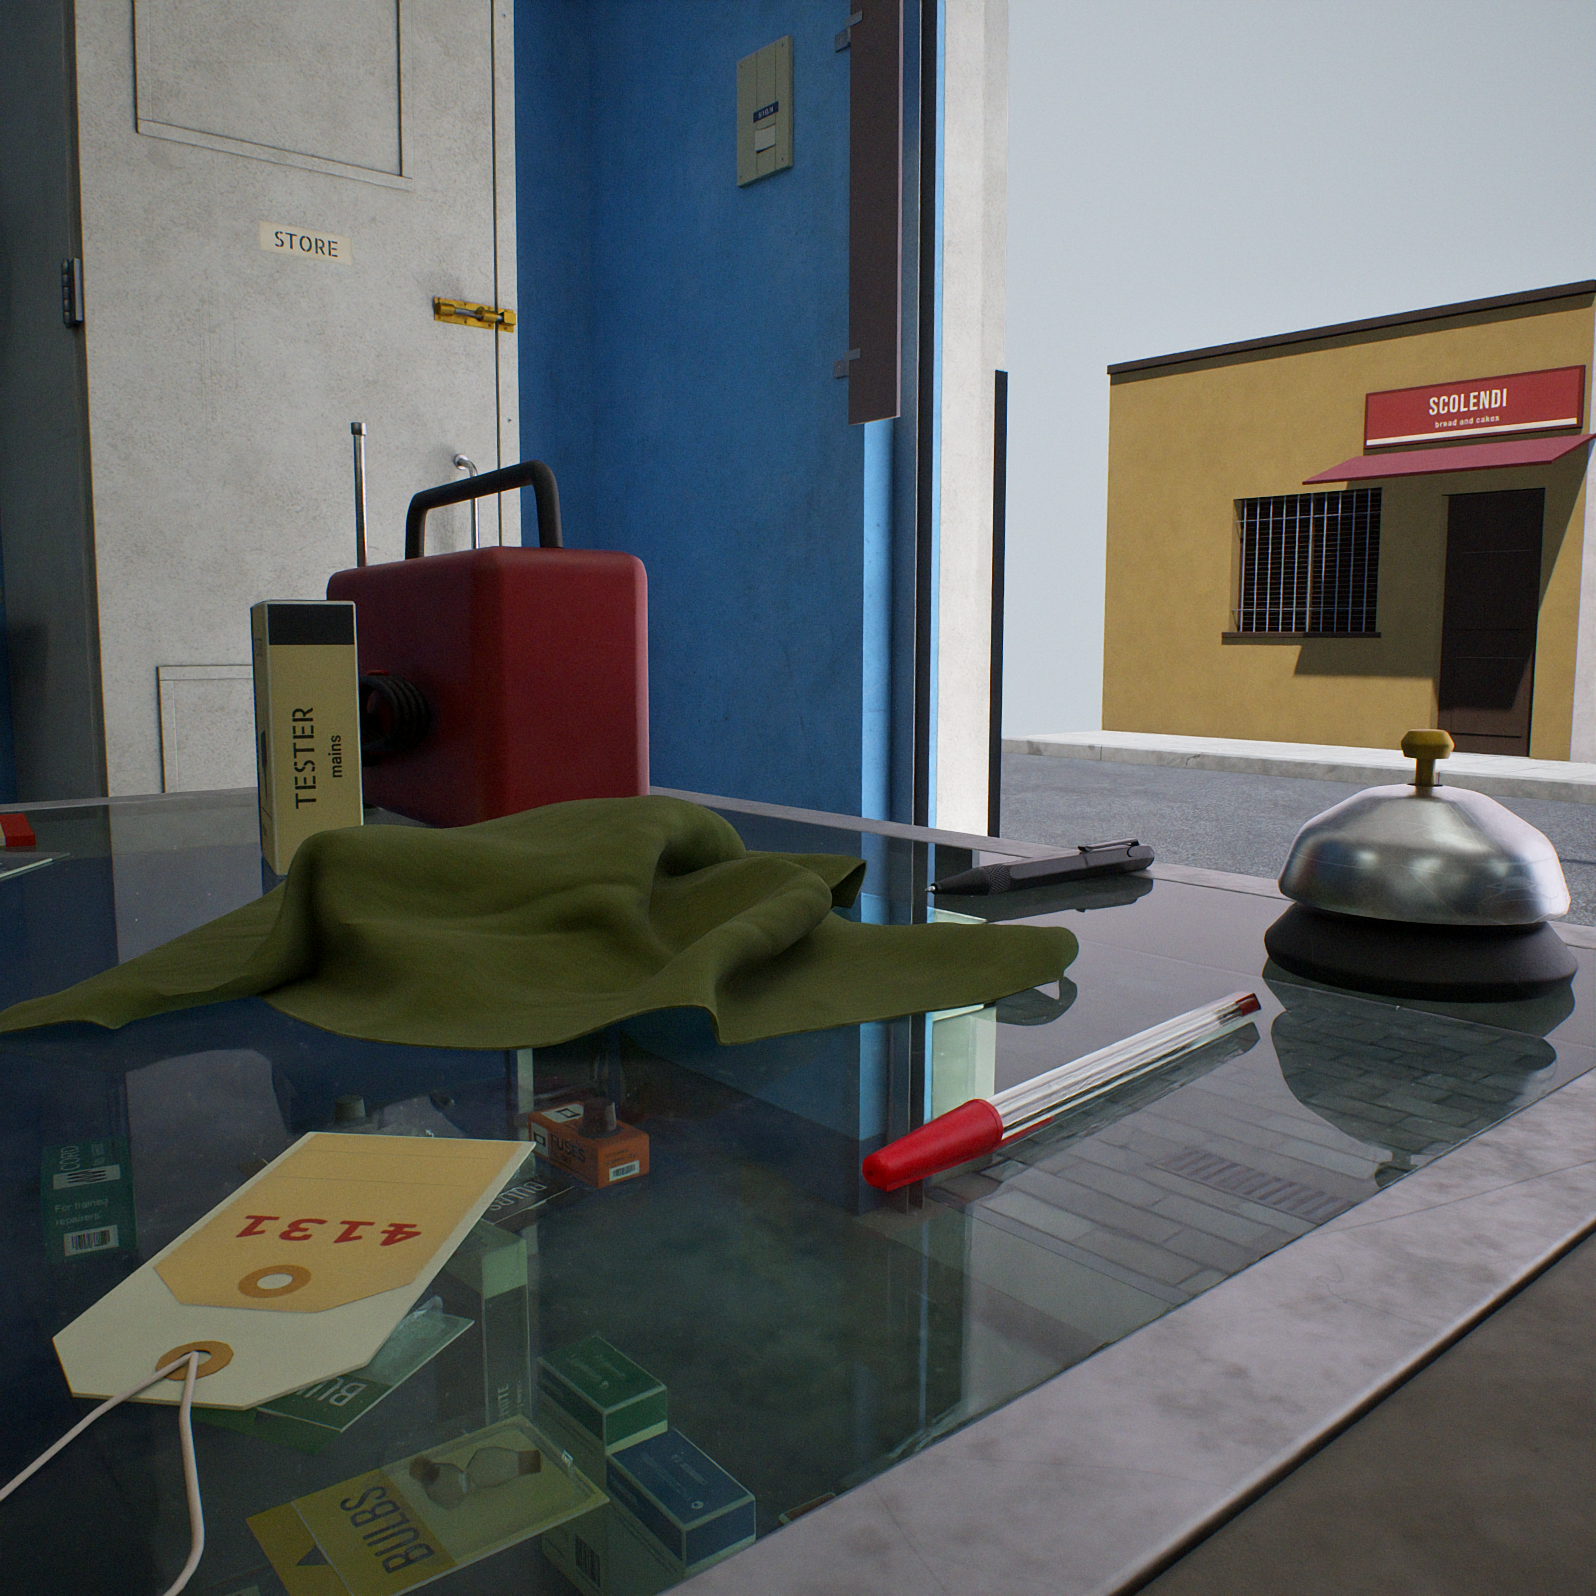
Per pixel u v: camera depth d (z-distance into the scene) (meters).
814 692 2.334
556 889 0.373
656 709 2.713
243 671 1.803
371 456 1.896
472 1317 0.754
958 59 2.251
